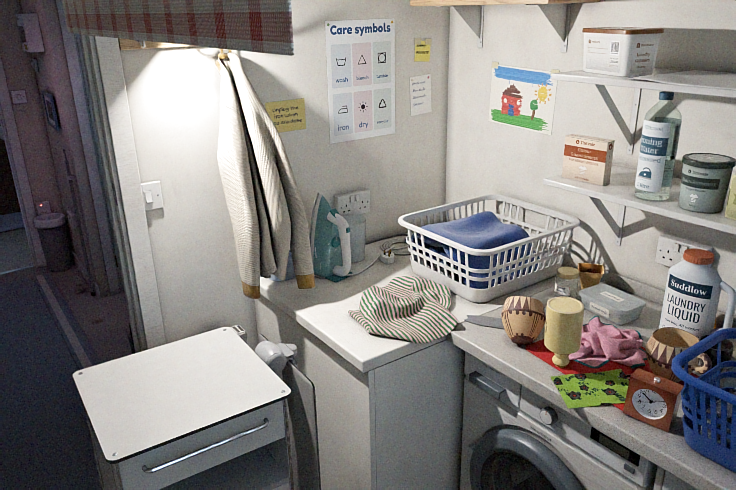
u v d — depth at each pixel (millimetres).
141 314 2014
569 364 1615
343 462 1941
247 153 1862
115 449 1386
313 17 2079
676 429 1369
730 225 1418
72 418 2918
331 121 2232
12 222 5643
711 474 1238
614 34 1603
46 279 4436
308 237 1956
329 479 2061
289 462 1655
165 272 2031
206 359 1733
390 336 1762
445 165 2616
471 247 1998
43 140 4450
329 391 1909
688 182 1503
